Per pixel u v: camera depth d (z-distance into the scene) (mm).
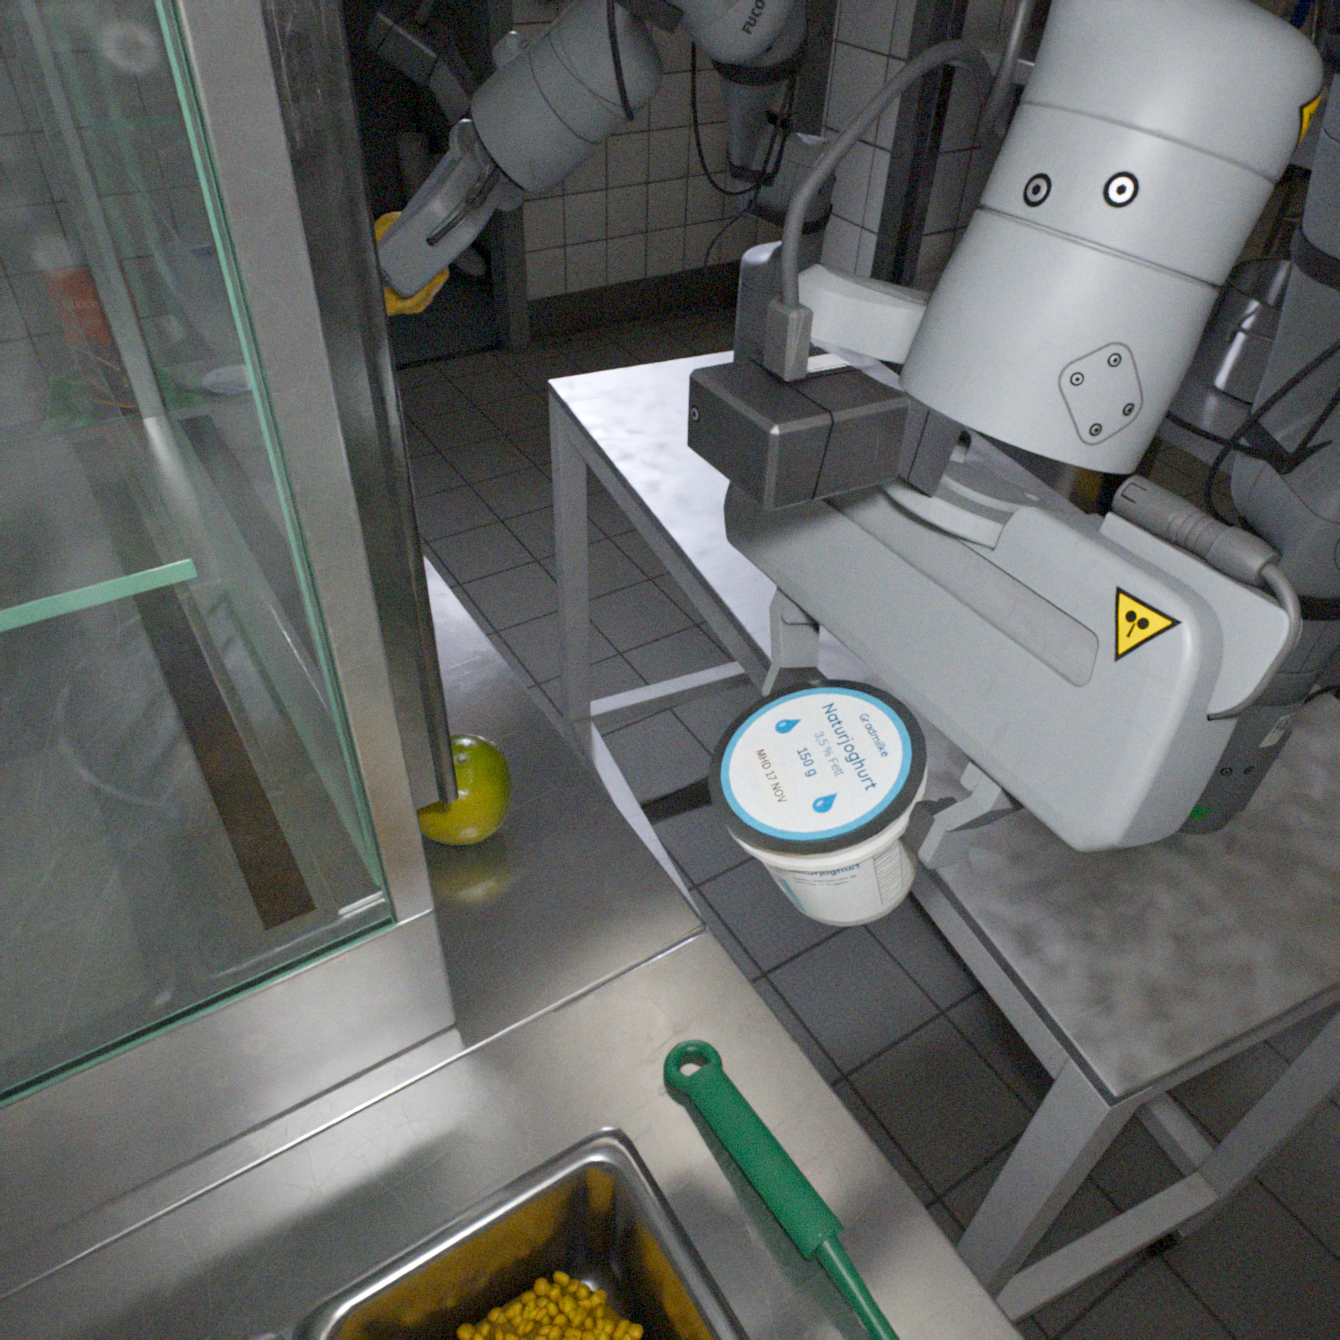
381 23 621
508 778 657
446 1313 512
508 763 667
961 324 276
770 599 1020
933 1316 475
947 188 2012
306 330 305
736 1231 499
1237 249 262
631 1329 510
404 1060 558
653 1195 507
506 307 3242
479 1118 536
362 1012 519
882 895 365
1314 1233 1365
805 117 3371
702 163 956
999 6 1827
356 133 308
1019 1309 1096
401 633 434
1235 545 249
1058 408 268
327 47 291
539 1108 541
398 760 430
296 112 300
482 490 2682
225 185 271
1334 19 493
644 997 593
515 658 2180
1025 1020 718
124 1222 491
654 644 2235
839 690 371
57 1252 480
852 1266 467
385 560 408
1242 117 238
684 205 3370
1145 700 255
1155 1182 1407
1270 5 4361
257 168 273
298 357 308
